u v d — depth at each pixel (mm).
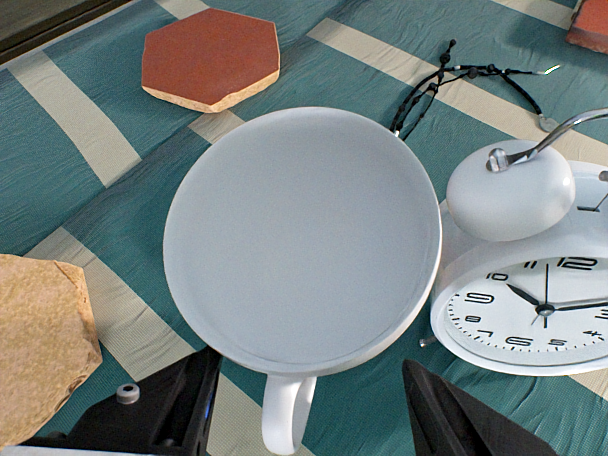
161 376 138
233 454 240
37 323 267
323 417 248
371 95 379
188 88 370
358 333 185
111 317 281
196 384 141
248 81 373
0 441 233
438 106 371
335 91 382
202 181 180
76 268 293
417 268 174
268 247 217
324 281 208
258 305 204
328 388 256
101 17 455
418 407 151
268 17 442
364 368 262
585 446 237
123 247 307
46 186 339
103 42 426
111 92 391
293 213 219
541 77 386
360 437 243
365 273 205
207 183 183
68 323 267
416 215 175
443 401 148
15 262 288
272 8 450
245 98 380
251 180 202
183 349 270
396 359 264
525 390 253
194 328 151
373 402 252
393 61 401
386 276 198
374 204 203
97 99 387
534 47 407
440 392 152
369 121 167
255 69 381
